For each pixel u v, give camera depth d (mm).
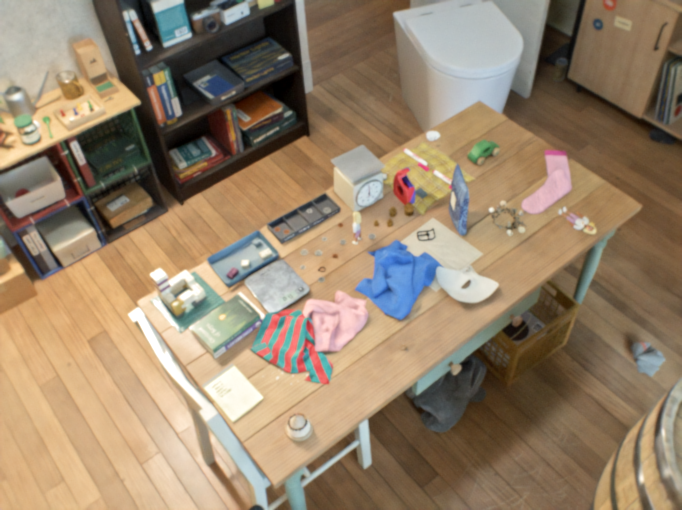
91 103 2854
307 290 2090
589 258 2480
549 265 2134
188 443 2603
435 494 2439
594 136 3606
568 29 4201
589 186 2344
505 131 2543
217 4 2987
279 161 3588
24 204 2885
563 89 3867
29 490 2513
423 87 3385
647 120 3668
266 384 1910
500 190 2350
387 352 1959
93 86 2890
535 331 2797
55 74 2947
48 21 2793
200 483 2502
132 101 2862
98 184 3034
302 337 1967
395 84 3964
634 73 3410
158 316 2074
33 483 2529
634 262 3063
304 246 2227
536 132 3645
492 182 2376
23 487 2521
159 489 2494
